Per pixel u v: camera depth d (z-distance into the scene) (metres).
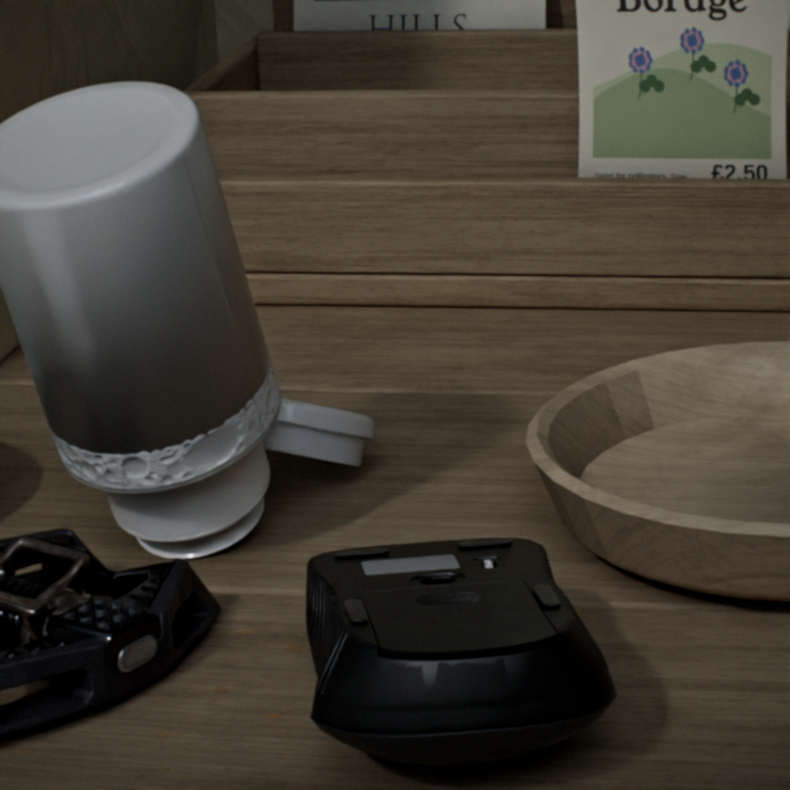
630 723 0.512
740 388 0.664
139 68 0.909
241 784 0.494
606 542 0.574
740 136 0.781
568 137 0.800
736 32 0.777
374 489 0.650
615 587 0.581
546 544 0.608
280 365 0.756
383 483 0.654
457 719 0.463
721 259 0.779
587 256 0.788
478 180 0.788
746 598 0.561
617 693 0.526
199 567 0.605
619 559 0.574
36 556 0.582
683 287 0.785
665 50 0.782
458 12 0.950
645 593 0.576
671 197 0.775
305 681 0.540
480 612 0.491
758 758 0.493
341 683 0.474
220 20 1.015
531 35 0.930
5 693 0.540
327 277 0.809
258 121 0.820
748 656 0.540
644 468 0.634
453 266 0.798
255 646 0.559
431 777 0.494
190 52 0.976
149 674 0.537
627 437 0.649
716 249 0.778
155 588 0.551
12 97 0.774
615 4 0.784
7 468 0.679
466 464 0.665
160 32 0.934
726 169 0.784
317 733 0.515
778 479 0.621
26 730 0.514
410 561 0.537
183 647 0.550
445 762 0.473
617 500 0.562
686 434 0.654
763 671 0.532
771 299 0.780
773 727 0.506
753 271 0.778
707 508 0.605
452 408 0.709
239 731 0.518
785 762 0.491
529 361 0.747
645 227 0.781
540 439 0.603
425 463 0.667
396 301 0.807
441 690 0.463
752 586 0.553
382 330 0.785
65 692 0.527
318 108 0.814
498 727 0.465
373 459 0.672
